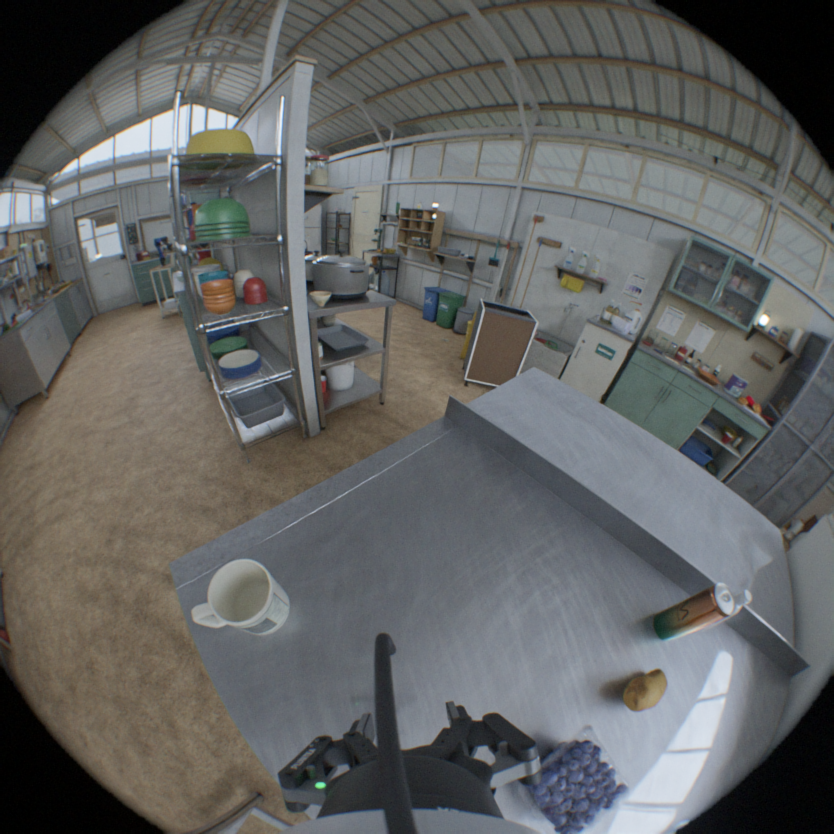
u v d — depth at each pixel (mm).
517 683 270
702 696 202
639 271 2129
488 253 3328
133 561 894
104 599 699
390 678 52
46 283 1883
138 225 3075
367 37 1355
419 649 300
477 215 3171
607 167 2333
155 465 1351
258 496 1368
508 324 2160
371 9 907
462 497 515
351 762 99
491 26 979
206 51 1090
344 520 440
